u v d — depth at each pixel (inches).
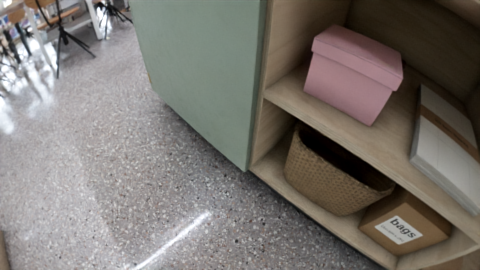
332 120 11.18
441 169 6.79
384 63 8.52
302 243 18.16
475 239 3.48
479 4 2.07
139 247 17.37
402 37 17.26
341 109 11.72
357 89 10.16
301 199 18.40
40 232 15.10
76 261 14.06
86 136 29.22
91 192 21.72
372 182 15.85
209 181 24.51
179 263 16.56
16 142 26.16
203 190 23.53
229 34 11.85
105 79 42.75
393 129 10.46
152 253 17.07
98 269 14.20
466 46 10.40
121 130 30.62
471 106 11.13
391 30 18.01
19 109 34.56
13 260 9.65
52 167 23.58
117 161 26.02
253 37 10.58
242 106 15.04
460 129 8.85
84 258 14.71
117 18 89.05
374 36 20.28
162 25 17.88
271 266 16.46
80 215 18.87
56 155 25.49
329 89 11.63
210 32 13.10
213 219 20.73
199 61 16.24
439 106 11.00
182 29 15.55
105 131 30.31
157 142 29.03
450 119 9.77
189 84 20.11
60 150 26.39
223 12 11.13
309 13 12.70
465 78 11.90
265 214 21.16
